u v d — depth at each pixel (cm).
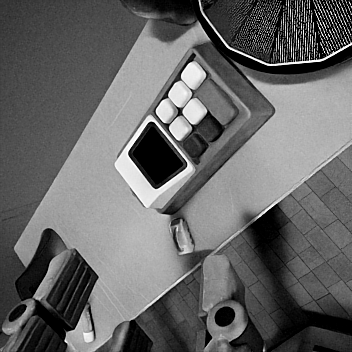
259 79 27.7
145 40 33.1
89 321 46.5
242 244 114.2
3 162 35.7
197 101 27.0
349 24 20.5
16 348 12.3
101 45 31.1
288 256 106.0
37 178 42.7
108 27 29.9
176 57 31.5
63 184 44.9
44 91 31.1
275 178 28.6
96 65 32.8
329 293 101.3
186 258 35.8
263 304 114.5
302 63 22.4
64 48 28.5
